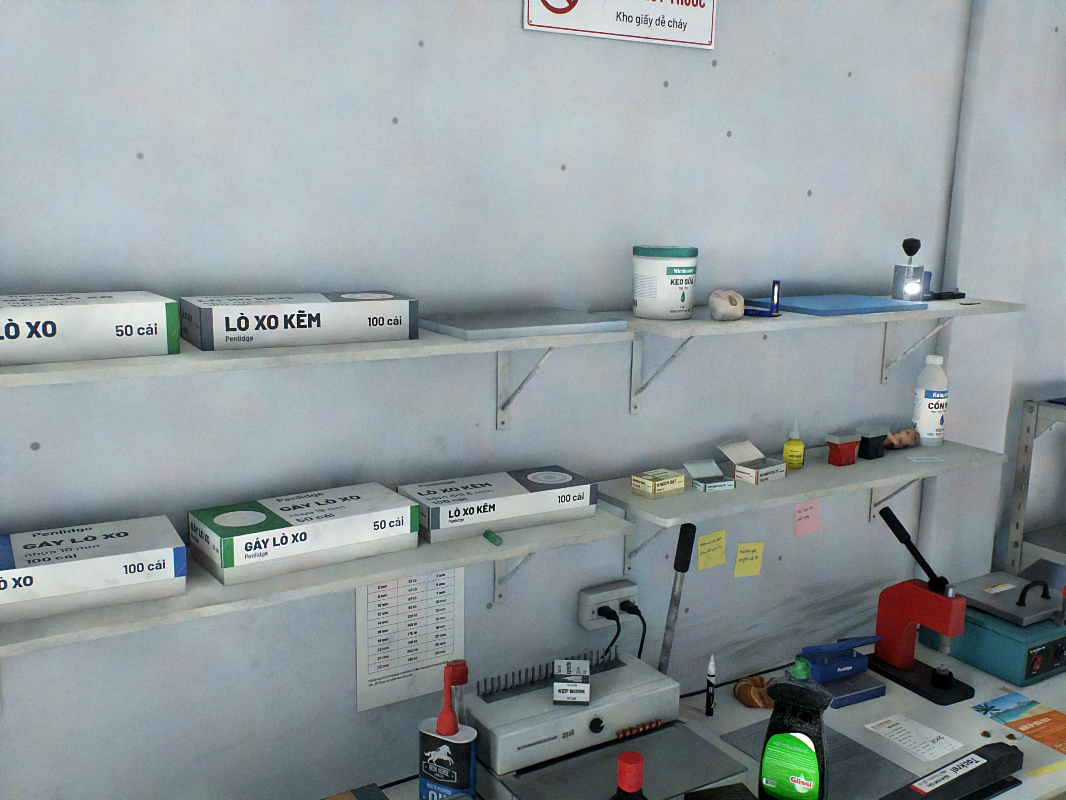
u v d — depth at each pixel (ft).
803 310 6.618
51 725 5.219
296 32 5.245
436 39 5.640
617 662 6.596
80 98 4.791
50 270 4.850
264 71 5.196
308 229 5.452
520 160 6.041
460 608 6.363
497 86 5.880
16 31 4.616
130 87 4.891
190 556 5.281
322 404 5.664
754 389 7.348
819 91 7.168
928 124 7.798
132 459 5.191
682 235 6.765
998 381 8.592
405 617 6.170
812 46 7.062
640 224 6.573
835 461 7.257
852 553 8.218
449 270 5.925
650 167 6.535
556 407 6.482
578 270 6.388
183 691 5.542
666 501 6.359
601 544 6.866
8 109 4.651
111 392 5.083
